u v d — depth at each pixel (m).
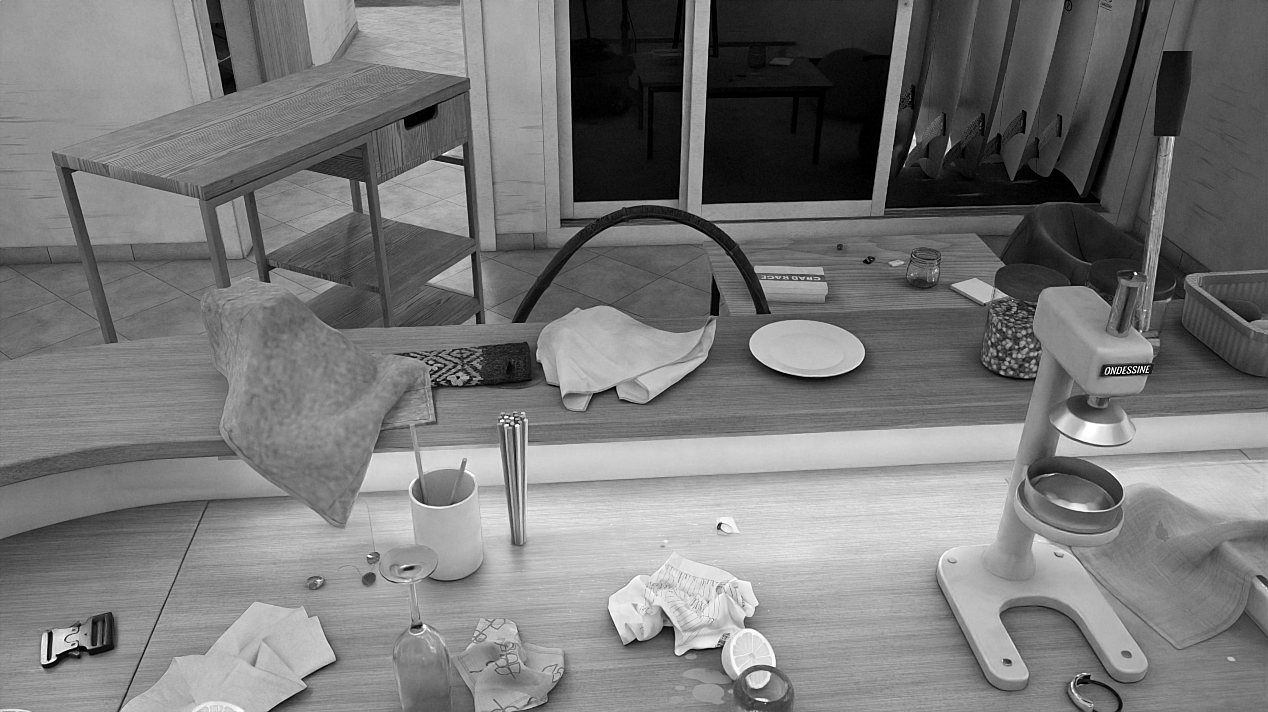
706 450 1.500
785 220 4.476
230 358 1.410
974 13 4.237
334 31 7.001
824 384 1.458
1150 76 4.291
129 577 1.316
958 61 4.406
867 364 1.508
